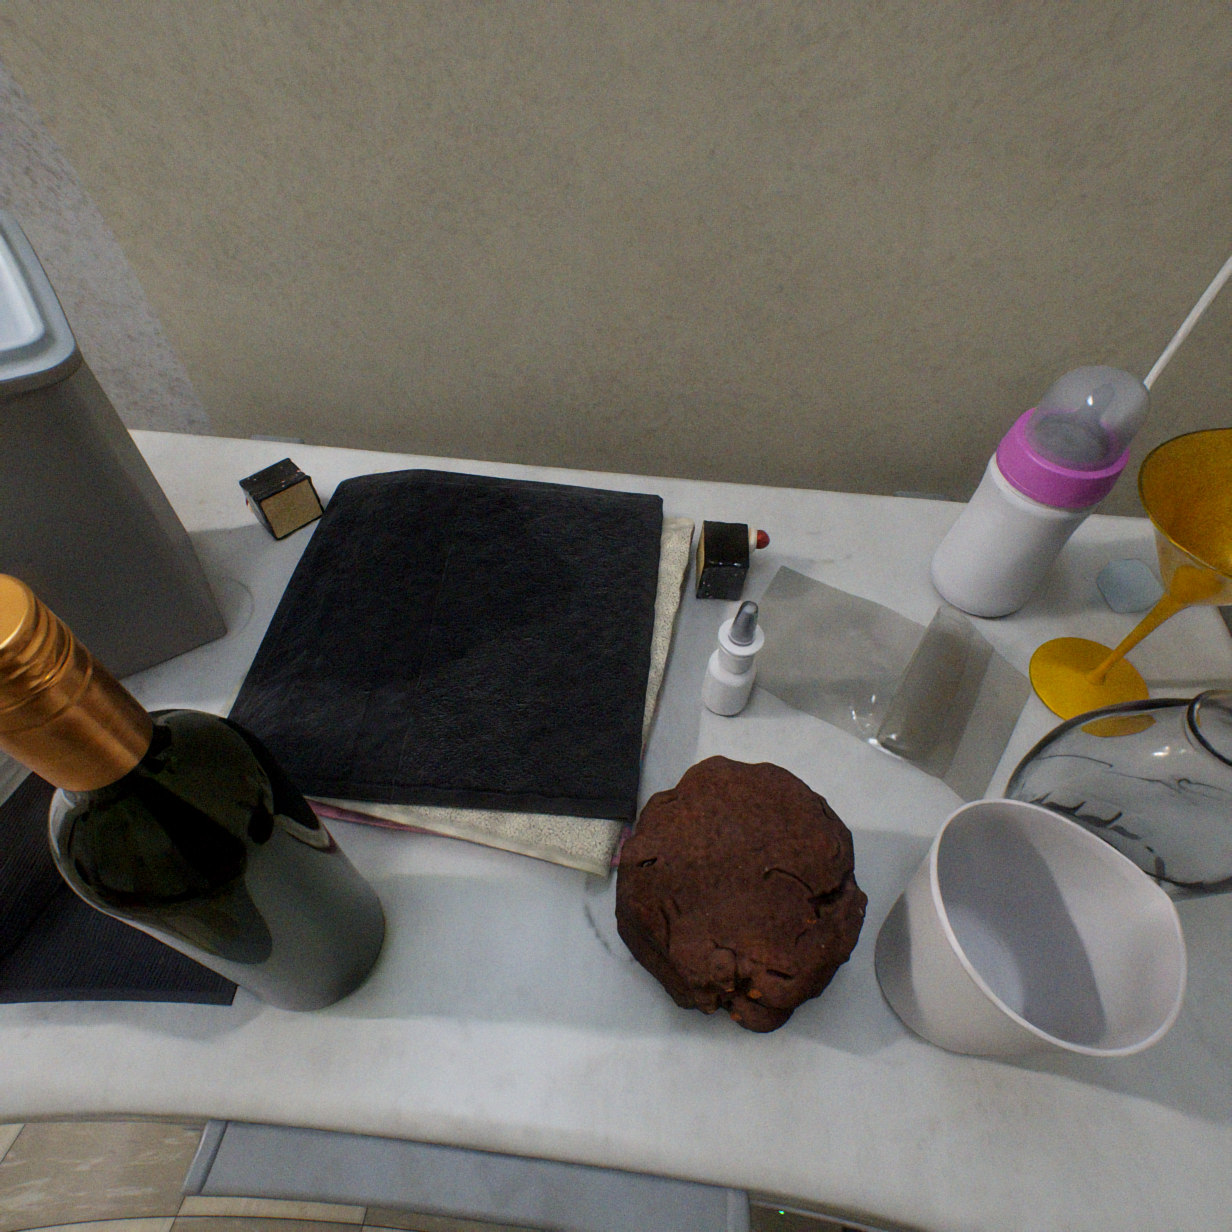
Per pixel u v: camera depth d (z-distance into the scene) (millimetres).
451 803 458
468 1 482
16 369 362
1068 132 505
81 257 656
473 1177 401
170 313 688
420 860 473
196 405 773
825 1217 947
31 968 438
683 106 511
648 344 657
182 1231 1061
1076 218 542
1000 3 463
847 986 435
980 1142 398
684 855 364
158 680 542
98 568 467
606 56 494
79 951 441
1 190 625
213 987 430
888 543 615
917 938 356
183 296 673
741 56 486
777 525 625
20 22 540
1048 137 507
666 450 748
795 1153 392
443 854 475
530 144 540
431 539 573
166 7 514
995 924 441
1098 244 554
